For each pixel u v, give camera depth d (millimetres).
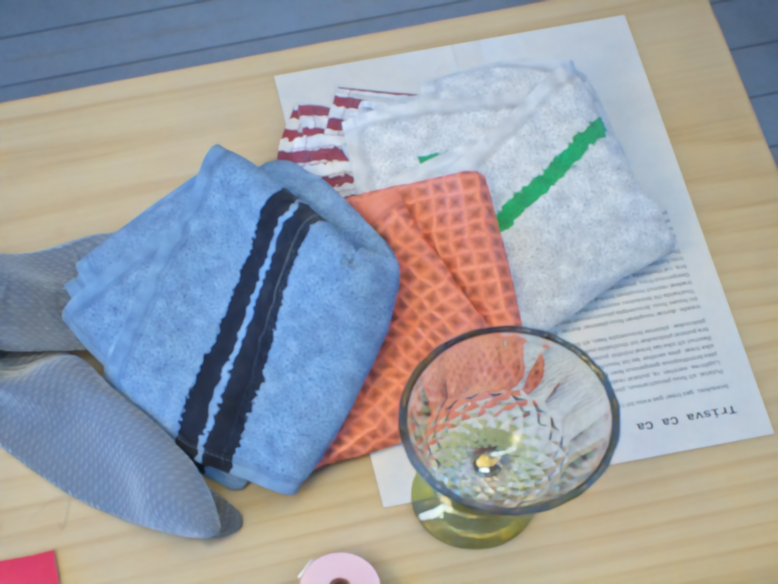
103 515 625
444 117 627
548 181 609
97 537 621
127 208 675
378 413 613
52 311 639
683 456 629
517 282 605
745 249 662
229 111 692
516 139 616
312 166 651
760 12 1629
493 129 617
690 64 696
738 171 676
